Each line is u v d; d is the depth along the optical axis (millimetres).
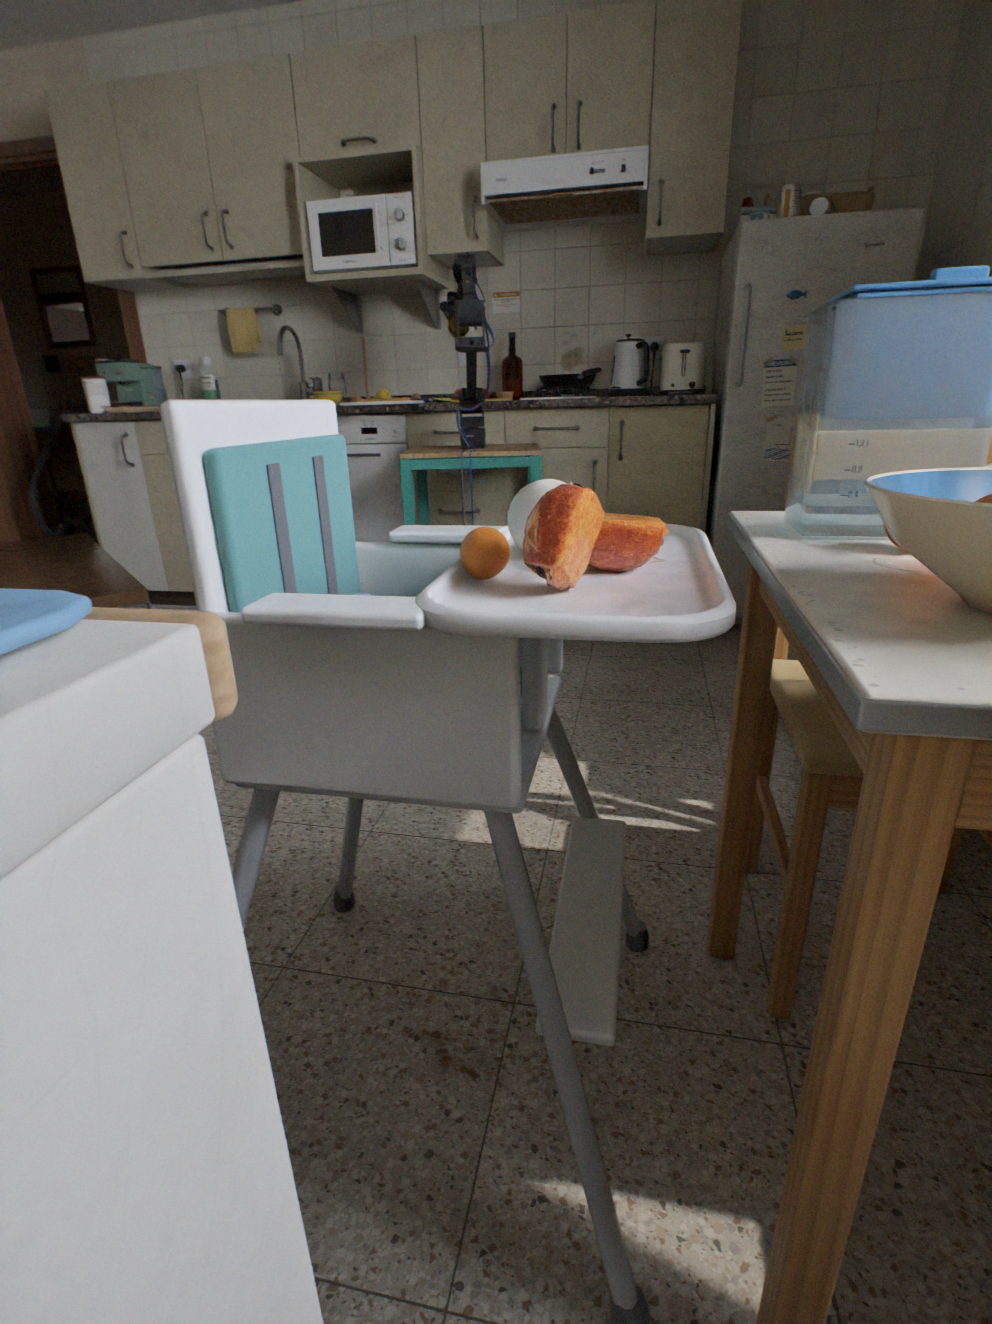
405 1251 761
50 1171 106
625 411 2516
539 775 1728
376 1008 1072
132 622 137
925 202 2569
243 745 644
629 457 2570
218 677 143
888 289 648
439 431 2644
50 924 104
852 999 458
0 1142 97
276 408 707
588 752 1833
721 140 2367
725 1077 946
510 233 2895
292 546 721
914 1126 875
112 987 117
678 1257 749
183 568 3153
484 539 637
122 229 2904
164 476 3005
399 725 600
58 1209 108
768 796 1201
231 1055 155
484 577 656
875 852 417
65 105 2773
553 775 1726
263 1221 173
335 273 2723
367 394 3125
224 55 2879
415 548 890
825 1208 533
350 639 579
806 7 2442
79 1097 111
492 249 2708
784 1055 976
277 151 2671
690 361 2559
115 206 2875
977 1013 1031
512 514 732
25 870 99
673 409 2479
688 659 2465
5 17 2801
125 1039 121
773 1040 998
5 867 96
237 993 156
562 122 2445
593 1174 666
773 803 1179
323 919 1262
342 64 2521
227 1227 157
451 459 2202
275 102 2612
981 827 408
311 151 2646
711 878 1339
